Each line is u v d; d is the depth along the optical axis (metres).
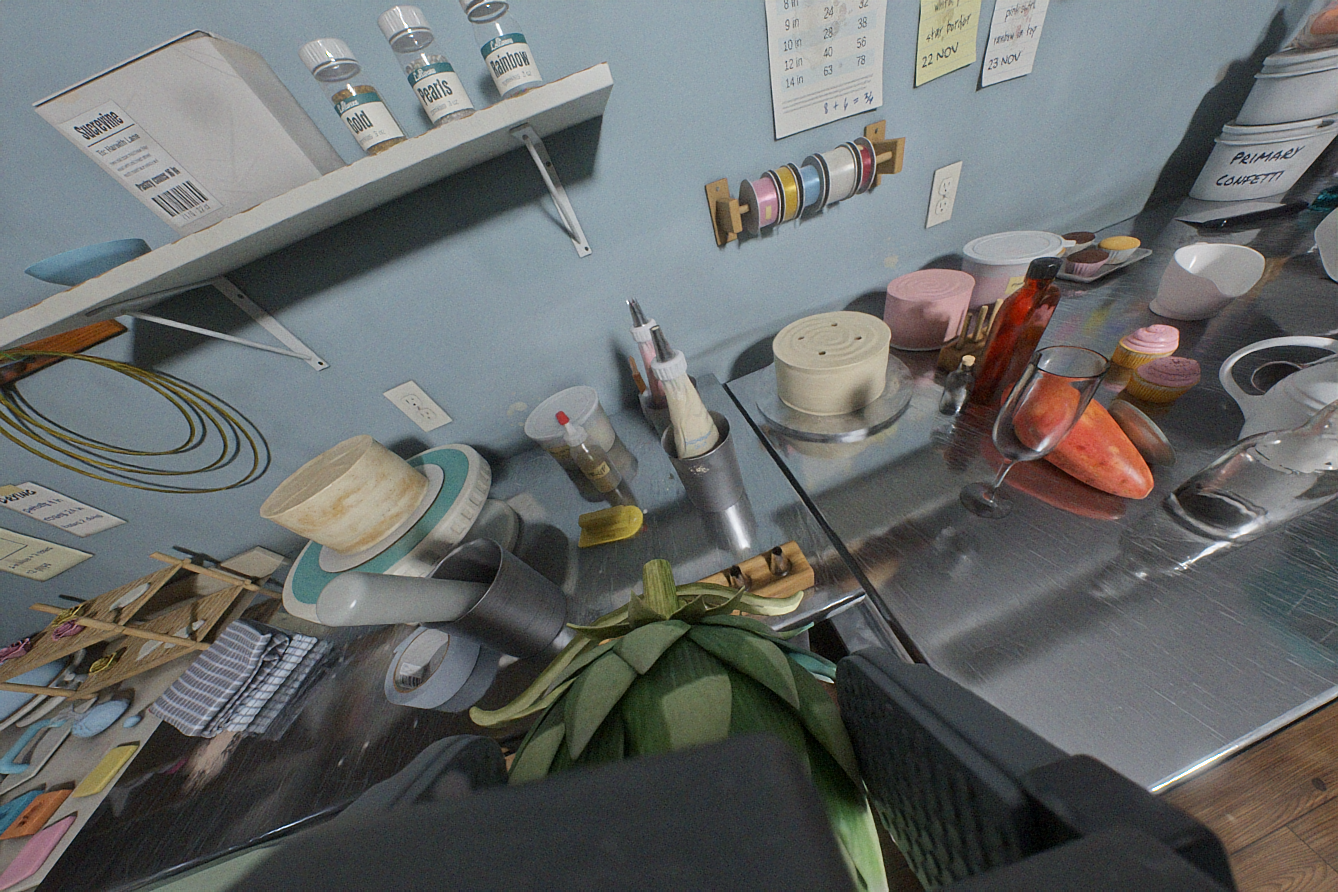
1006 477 0.432
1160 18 0.614
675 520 0.538
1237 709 0.243
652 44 0.462
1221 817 0.667
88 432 0.546
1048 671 0.292
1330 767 0.667
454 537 0.451
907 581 0.380
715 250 0.669
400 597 0.272
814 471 0.529
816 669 0.115
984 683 0.300
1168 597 0.302
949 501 0.432
